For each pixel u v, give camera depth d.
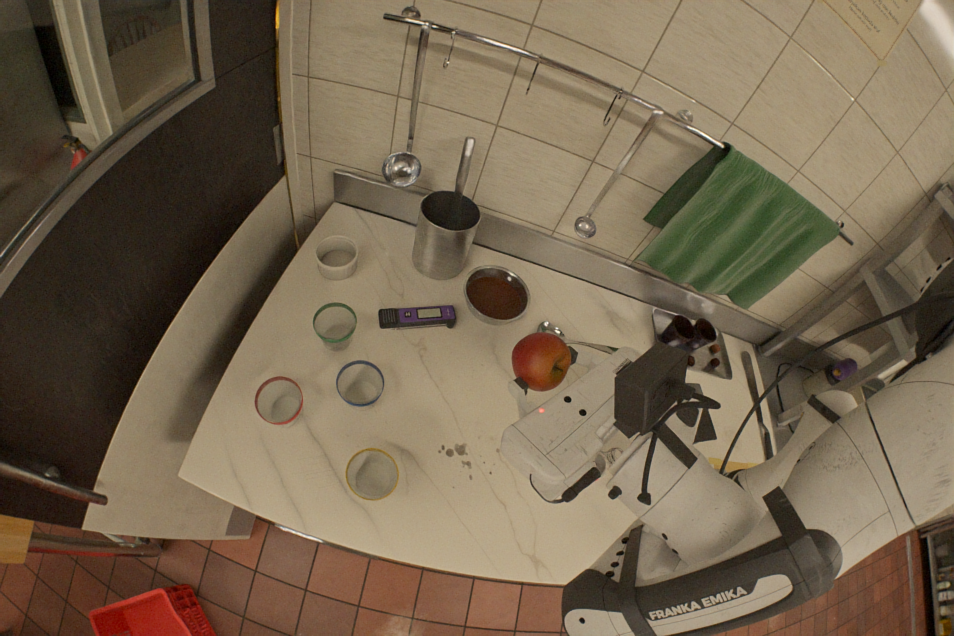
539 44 0.500
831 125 0.455
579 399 0.355
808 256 0.628
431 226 0.648
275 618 0.833
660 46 0.460
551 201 0.750
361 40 0.521
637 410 0.256
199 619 0.701
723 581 0.168
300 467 0.477
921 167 0.412
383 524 0.468
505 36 0.498
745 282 0.757
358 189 0.776
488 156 0.688
